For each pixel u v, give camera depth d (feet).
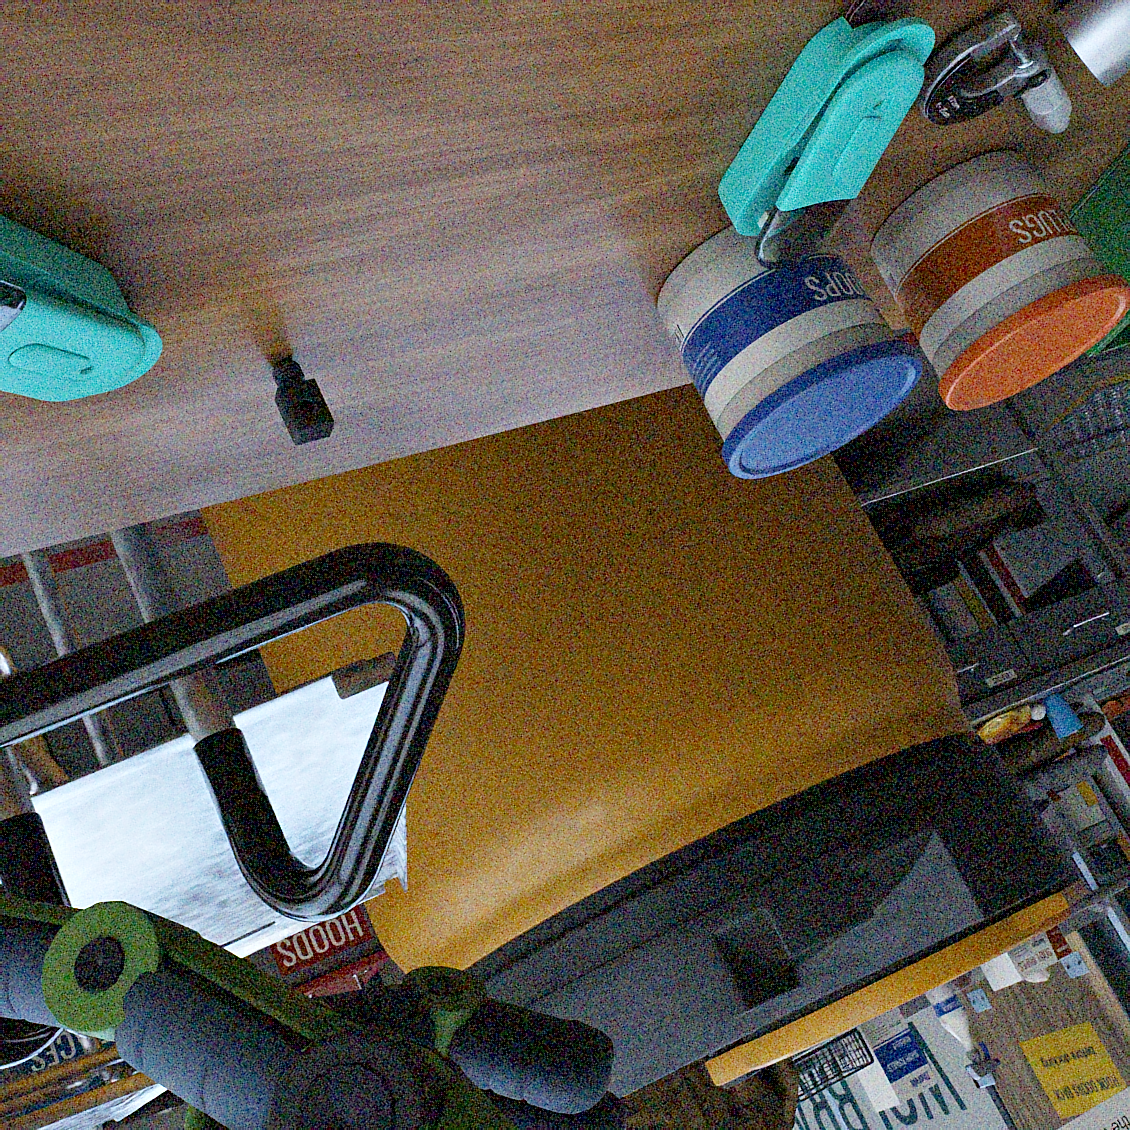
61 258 1.667
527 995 6.232
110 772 2.863
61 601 5.287
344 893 2.521
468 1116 0.590
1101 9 2.144
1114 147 2.764
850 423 2.486
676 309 2.410
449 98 1.765
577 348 2.505
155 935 0.650
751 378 2.300
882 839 6.107
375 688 3.137
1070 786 14.913
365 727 3.366
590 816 6.161
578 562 6.417
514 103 1.829
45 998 0.650
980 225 2.487
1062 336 2.570
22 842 2.627
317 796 3.725
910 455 14.644
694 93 1.985
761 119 2.108
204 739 2.723
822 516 6.935
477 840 6.350
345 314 2.086
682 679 6.239
